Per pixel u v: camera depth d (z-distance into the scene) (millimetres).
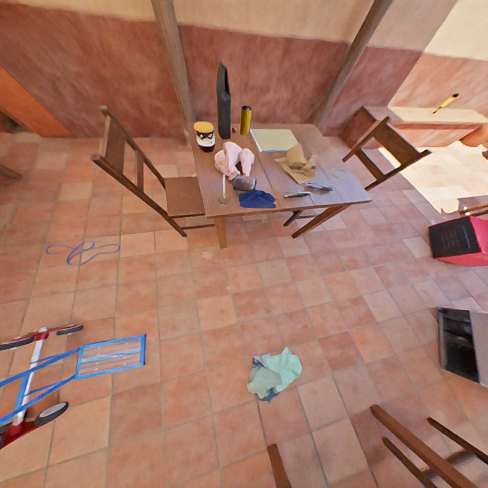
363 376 1026
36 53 1106
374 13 1108
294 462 824
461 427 965
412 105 2017
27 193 1345
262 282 1230
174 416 850
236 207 628
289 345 1058
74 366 895
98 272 1129
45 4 937
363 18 1211
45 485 710
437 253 1482
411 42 1401
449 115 2053
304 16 1152
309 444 860
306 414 913
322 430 890
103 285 1096
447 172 2207
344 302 1229
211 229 1387
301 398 942
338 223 1577
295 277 1275
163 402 871
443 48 1485
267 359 1004
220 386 926
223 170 681
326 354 1059
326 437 879
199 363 962
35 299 1015
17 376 646
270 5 1079
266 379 939
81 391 854
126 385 884
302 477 804
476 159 2462
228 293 1165
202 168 704
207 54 1256
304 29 1214
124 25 1056
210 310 1100
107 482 733
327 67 1474
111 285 1103
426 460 687
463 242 1332
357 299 1251
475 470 886
